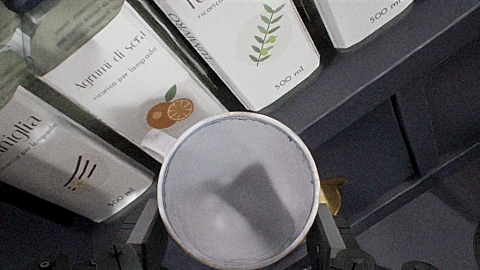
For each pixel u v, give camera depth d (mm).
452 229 423
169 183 164
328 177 369
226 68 262
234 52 254
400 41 285
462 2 275
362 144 351
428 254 422
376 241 453
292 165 178
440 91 340
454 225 423
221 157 197
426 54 283
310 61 287
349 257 124
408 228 444
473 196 428
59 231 311
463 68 329
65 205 298
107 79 233
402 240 441
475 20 277
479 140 418
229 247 195
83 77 227
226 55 254
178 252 360
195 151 177
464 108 375
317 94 298
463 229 418
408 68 286
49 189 279
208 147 183
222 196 207
